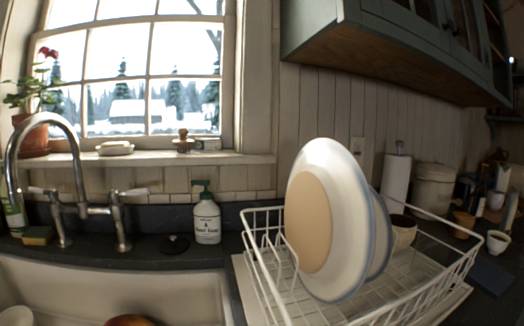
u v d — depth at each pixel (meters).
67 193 0.480
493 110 0.930
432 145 0.814
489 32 0.604
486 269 0.287
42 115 0.262
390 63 0.482
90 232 0.497
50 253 0.355
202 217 0.509
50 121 0.289
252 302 0.322
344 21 0.286
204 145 0.616
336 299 0.235
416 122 0.758
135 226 0.535
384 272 0.374
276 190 0.641
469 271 0.304
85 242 0.443
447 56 0.360
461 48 0.377
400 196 0.599
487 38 0.429
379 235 0.272
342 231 0.230
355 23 0.287
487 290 0.230
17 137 0.200
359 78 0.651
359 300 0.308
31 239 0.353
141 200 0.542
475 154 1.010
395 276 0.352
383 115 0.701
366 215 0.206
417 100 0.743
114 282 0.397
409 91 0.723
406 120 0.739
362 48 0.416
